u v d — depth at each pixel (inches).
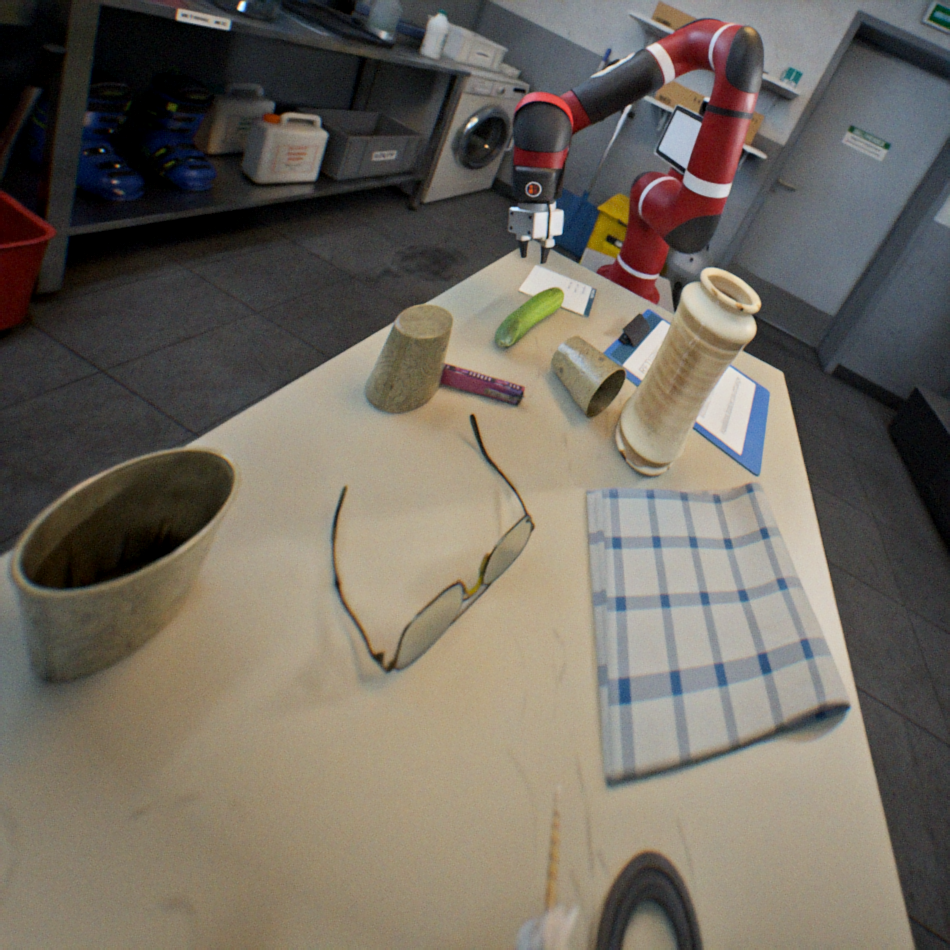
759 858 10.69
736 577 16.84
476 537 14.30
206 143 55.70
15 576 7.52
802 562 19.18
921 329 94.66
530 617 13.01
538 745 10.75
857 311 98.43
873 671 41.87
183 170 47.83
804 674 14.28
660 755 11.43
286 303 50.06
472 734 10.43
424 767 9.68
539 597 13.57
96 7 33.11
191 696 9.17
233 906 7.48
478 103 86.79
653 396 19.23
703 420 24.76
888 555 56.62
